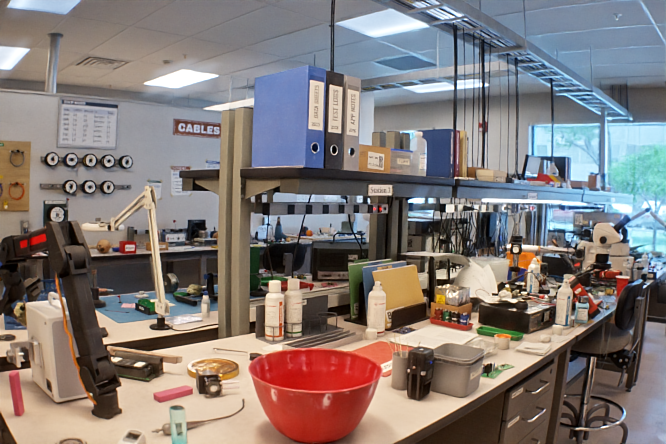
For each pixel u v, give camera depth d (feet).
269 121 5.731
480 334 6.315
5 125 12.328
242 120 5.975
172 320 6.585
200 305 7.528
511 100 22.988
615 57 14.942
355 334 6.139
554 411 6.493
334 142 5.605
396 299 6.826
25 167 12.801
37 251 3.835
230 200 6.265
